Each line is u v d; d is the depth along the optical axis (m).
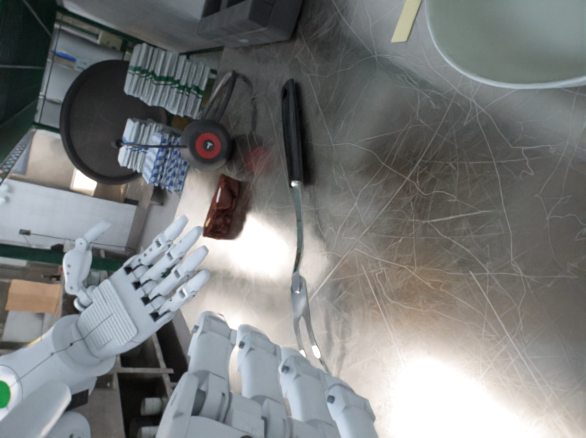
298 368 0.164
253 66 0.591
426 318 0.254
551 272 0.199
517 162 0.224
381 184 0.313
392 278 0.285
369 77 0.352
